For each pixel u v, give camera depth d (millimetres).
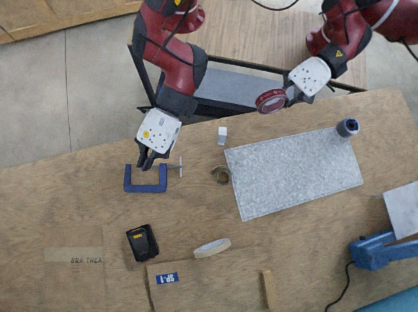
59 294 674
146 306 686
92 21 1896
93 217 740
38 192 747
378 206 788
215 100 1502
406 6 591
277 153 809
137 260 679
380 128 858
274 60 951
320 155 816
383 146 841
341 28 602
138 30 471
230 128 827
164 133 599
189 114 614
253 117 840
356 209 782
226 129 826
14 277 681
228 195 776
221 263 707
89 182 764
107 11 1744
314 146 822
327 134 835
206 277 696
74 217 736
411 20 599
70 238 716
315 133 834
